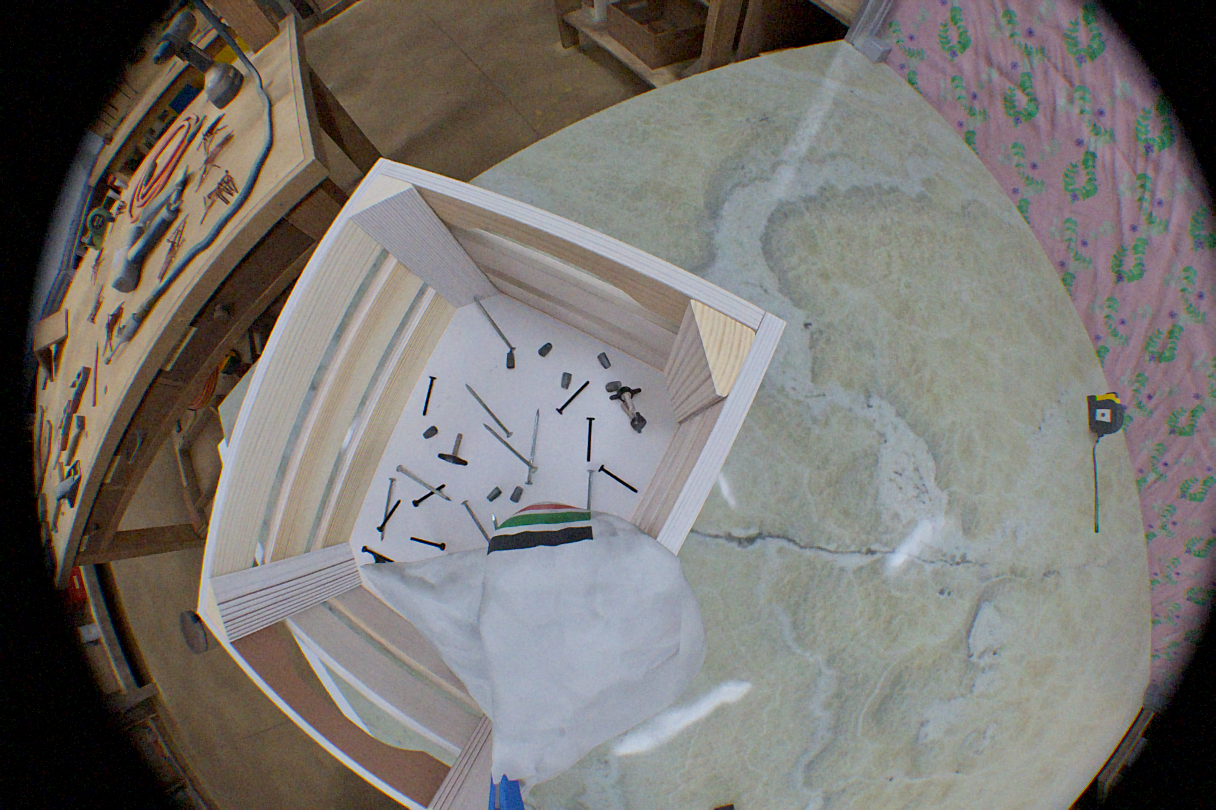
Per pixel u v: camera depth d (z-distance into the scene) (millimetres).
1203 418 187
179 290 350
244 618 178
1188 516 225
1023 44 223
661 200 397
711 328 183
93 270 364
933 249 394
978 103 356
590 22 1211
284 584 234
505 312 376
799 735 319
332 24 1593
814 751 314
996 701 310
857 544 349
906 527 350
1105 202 254
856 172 408
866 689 325
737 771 313
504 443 353
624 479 355
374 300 259
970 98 363
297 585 248
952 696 317
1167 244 182
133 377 333
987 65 297
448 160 1325
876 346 376
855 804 297
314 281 194
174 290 351
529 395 365
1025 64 243
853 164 409
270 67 425
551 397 365
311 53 1538
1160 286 218
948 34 312
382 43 1494
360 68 1461
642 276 190
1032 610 328
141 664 942
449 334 373
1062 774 262
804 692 327
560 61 1406
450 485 354
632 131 412
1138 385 307
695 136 411
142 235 329
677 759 317
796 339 376
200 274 353
